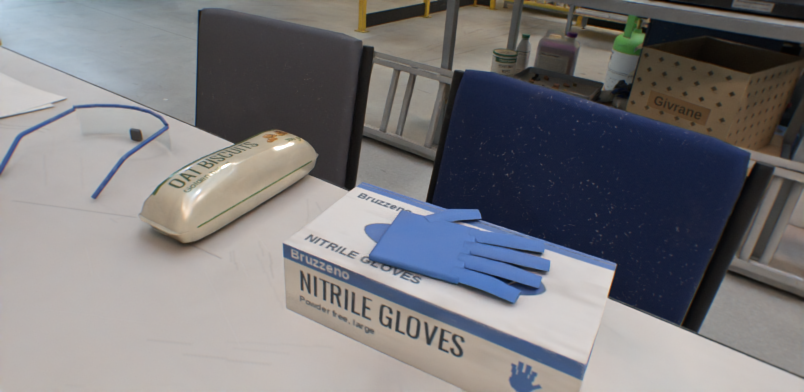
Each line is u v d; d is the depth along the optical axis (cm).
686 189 62.0
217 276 46.9
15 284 44.3
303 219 55.9
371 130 244.3
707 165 60.2
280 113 103.3
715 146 59.6
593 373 39.6
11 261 46.9
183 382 36.7
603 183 68.3
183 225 47.9
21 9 449.2
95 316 41.6
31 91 82.8
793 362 141.2
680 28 240.4
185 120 260.3
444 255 39.4
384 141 246.4
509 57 250.3
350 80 94.2
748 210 59.6
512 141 75.9
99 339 39.6
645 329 44.2
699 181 61.0
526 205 75.9
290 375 37.8
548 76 248.1
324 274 39.8
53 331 40.0
